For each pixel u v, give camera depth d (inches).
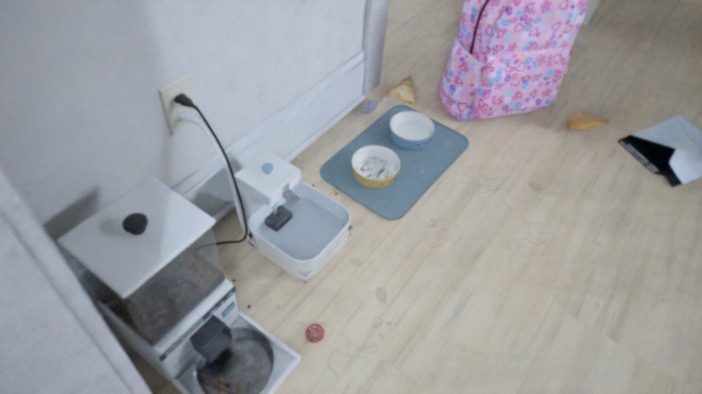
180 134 39.61
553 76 57.97
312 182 52.15
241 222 43.58
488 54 53.95
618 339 42.50
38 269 15.63
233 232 47.20
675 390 39.85
